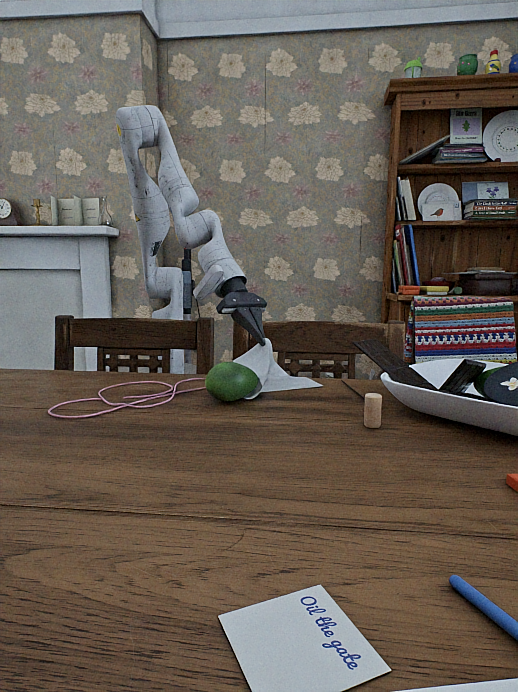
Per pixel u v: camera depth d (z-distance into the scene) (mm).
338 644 270
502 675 252
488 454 565
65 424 667
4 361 2538
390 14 2272
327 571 338
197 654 264
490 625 287
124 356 2465
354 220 2461
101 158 2315
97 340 1092
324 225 2482
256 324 930
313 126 2412
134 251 2370
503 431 616
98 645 270
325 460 542
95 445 585
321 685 243
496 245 2363
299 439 610
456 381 686
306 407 762
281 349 1043
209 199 2531
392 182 2246
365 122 2380
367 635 278
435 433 640
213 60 2418
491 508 431
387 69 2331
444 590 318
